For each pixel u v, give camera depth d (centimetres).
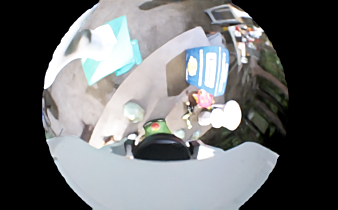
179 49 24.6
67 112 71.1
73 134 99.3
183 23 74.2
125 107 29.1
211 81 19.0
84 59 20.0
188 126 52.0
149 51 93.0
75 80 61.4
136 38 75.2
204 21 71.7
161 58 25.0
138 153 5.9
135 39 75.6
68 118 77.0
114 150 5.5
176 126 48.0
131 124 36.4
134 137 37.1
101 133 32.8
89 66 24.3
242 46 38.8
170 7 48.2
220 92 19.9
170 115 41.3
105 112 28.2
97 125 29.5
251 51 39.8
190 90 36.8
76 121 93.5
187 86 35.0
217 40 53.3
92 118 111.1
